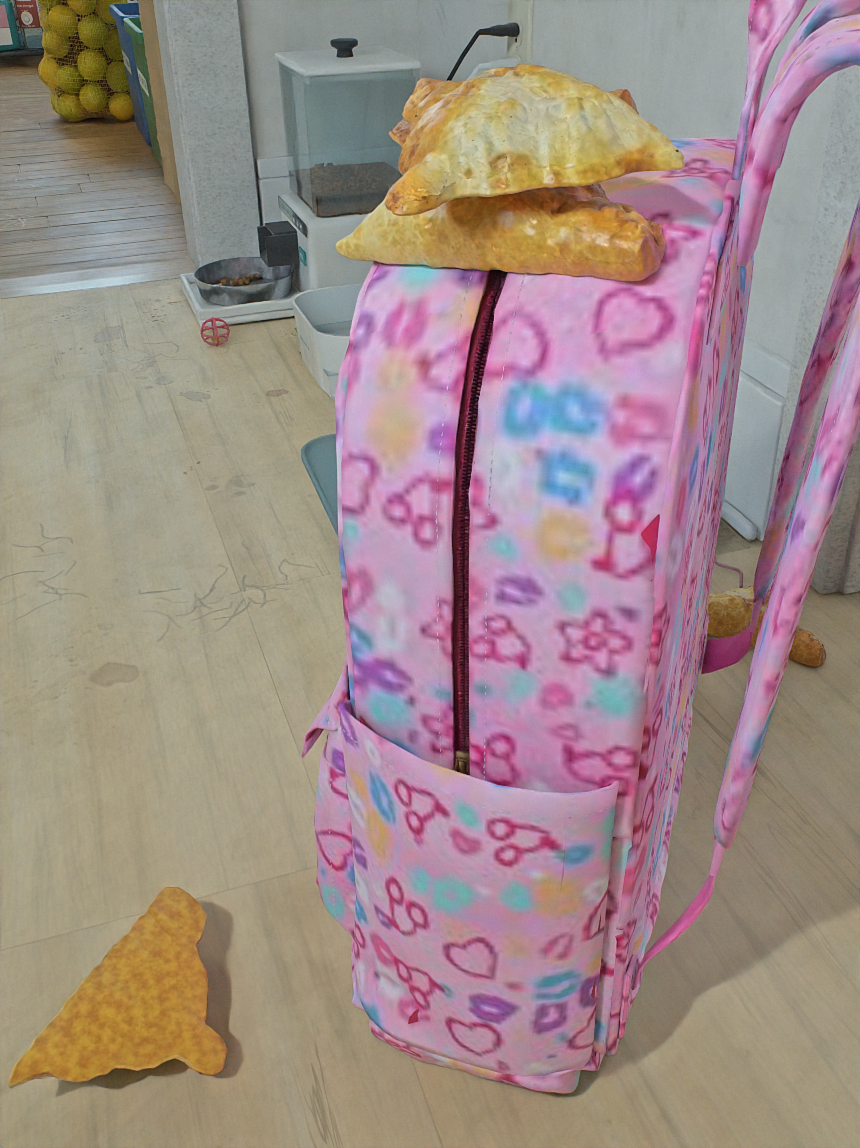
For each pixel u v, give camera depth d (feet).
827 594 3.178
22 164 8.250
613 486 1.344
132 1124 1.875
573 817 1.523
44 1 9.107
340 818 1.894
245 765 2.622
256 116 5.556
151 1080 1.942
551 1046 1.772
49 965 2.152
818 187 2.945
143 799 2.533
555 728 1.539
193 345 4.985
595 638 1.442
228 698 2.837
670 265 1.365
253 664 2.957
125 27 7.917
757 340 3.336
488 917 1.640
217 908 2.261
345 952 2.161
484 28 4.431
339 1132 1.854
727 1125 1.850
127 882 2.325
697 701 2.785
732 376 1.944
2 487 3.856
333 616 3.140
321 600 3.211
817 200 2.858
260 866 2.354
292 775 2.589
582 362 1.347
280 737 2.704
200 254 5.795
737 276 1.778
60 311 5.417
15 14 12.649
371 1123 1.866
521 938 1.647
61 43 9.274
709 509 1.883
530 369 1.374
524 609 1.470
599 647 1.448
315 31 5.451
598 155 1.305
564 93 1.320
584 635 1.444
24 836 2.444
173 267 5.945
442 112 1.366
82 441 4.158
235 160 5.565
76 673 2.942
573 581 1.408
